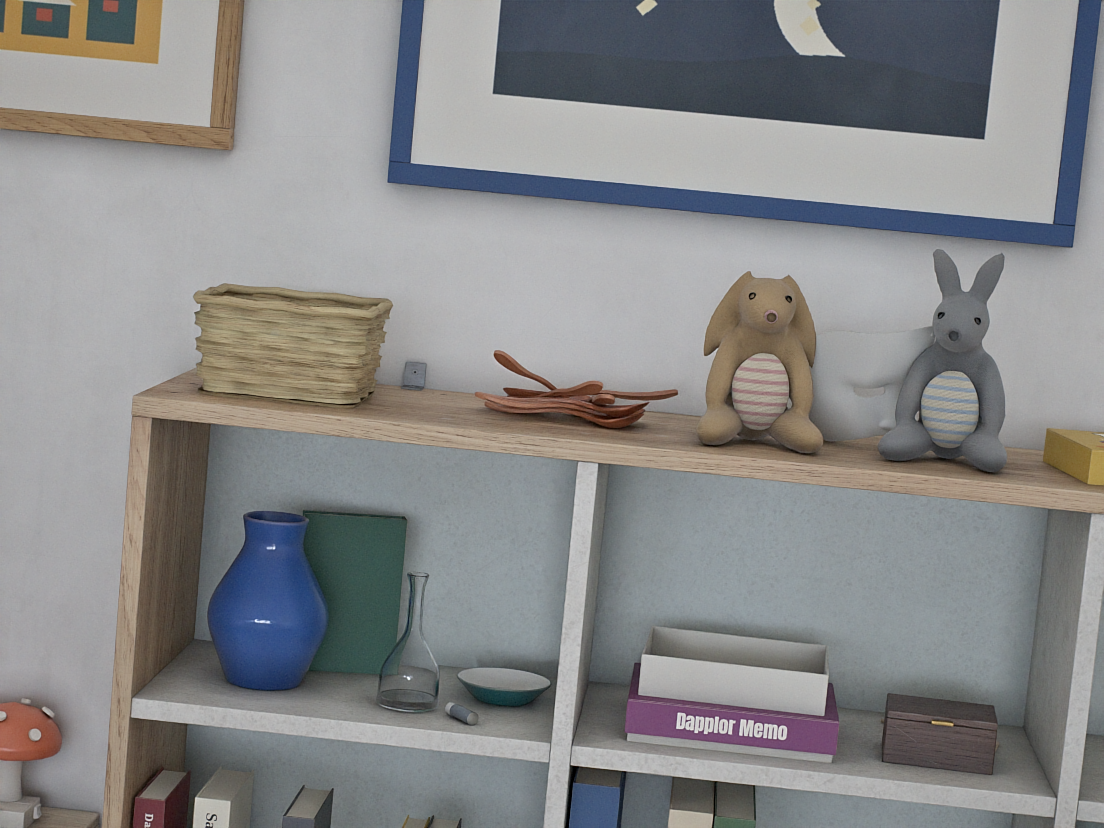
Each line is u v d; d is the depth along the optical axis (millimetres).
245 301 2775
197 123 3028
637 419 2831
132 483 2756
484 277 3045
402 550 2993
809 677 2787
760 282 2789
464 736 2764
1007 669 3040
